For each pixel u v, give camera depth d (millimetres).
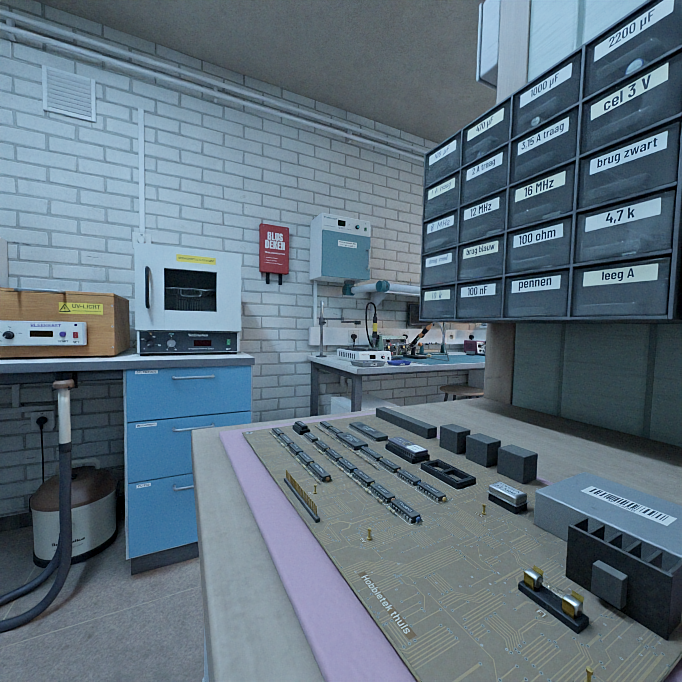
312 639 119
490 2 564
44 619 1087
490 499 209
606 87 277
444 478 233
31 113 1508
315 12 1519
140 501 1226
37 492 1339
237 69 1869
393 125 2357
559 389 463
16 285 1517
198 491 233
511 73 525
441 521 186
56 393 1604
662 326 363
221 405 1337
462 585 140
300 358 2159
